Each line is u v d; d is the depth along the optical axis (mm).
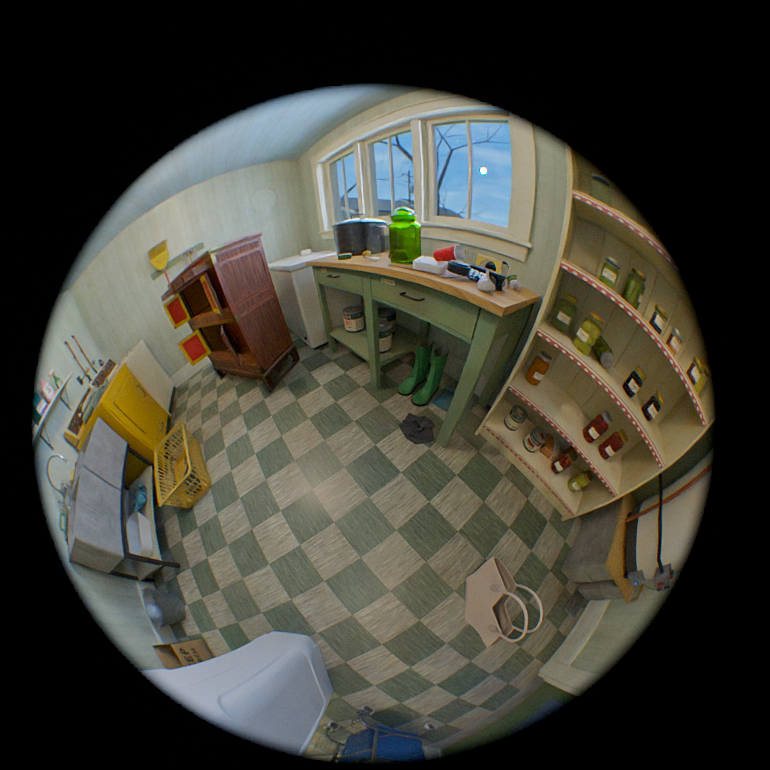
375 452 1149
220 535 842
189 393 1659
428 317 688
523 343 853
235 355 1042
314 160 604
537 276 545
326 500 995
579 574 438
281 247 1609
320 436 1231
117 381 594
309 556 818
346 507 970
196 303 1089
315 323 1568
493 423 1052
